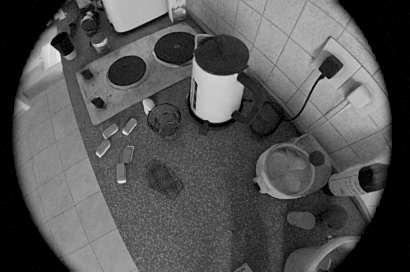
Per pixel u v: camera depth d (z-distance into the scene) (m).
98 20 0.728
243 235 0.402
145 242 0.395
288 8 0.338
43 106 1.596
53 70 1.788
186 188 0.446
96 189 1.292
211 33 0.643
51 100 1.622
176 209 0.426
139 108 0.538
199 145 0.491
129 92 0.556
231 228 0.409
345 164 0.419
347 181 0.345
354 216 0.408
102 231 1.174
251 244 0.394
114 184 0.449
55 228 1.160
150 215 0.420
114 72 0.574
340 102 0.352
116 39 0.667
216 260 0.381
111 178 0.455
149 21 0.688
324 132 0.438
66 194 1.269
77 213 1.216
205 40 0.377
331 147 0.439
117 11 0.578
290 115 0.506
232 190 0.444
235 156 0.478
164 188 0.445
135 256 0.382
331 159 0.450
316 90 0.395
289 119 0.489
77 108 0.540
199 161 0.473
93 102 0.513
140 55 0.620
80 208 1.232
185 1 0.637
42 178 1.312
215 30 0.635
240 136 0.501
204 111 0.445
